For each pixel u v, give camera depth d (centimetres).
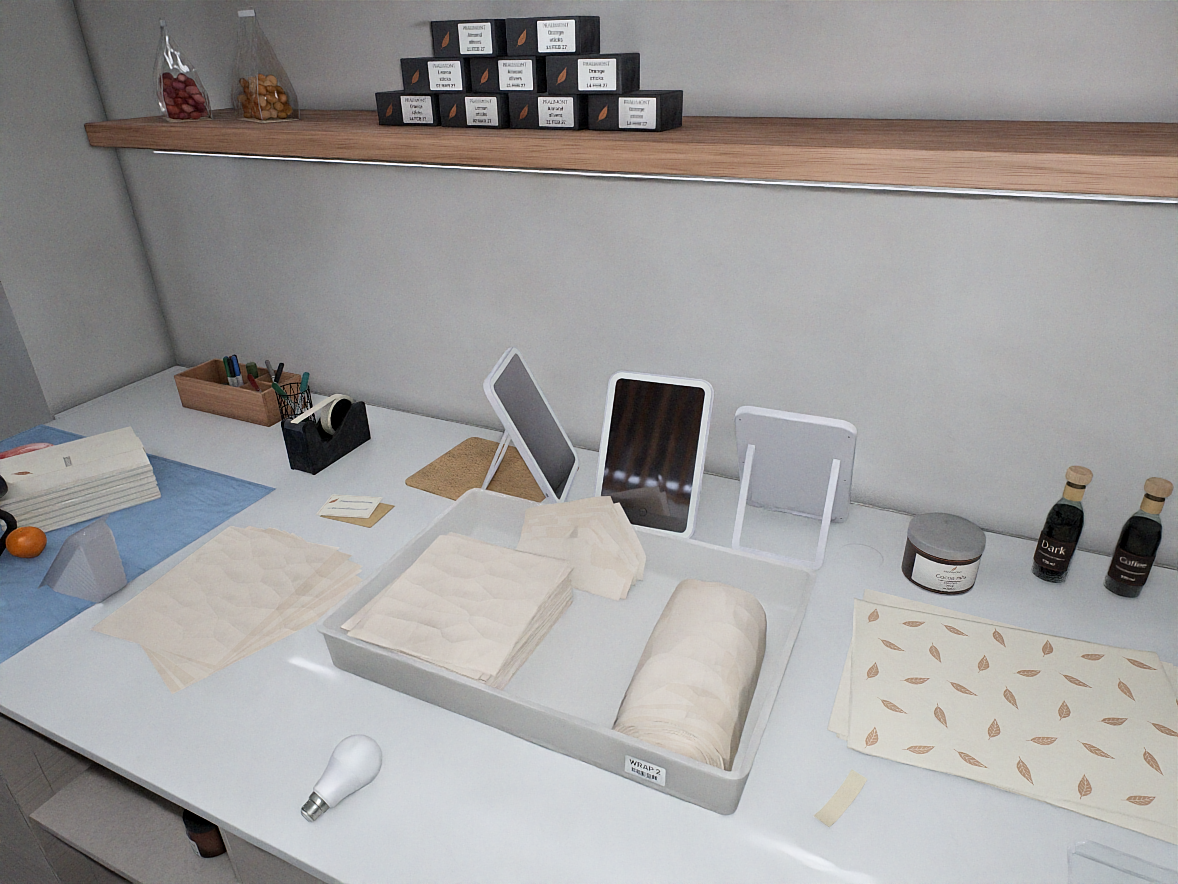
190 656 113.6
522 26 110.9
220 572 131.6
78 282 190.7
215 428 182.1
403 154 117.3
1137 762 93.2
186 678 110.1
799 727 99.8
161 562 135.3
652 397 137.8
